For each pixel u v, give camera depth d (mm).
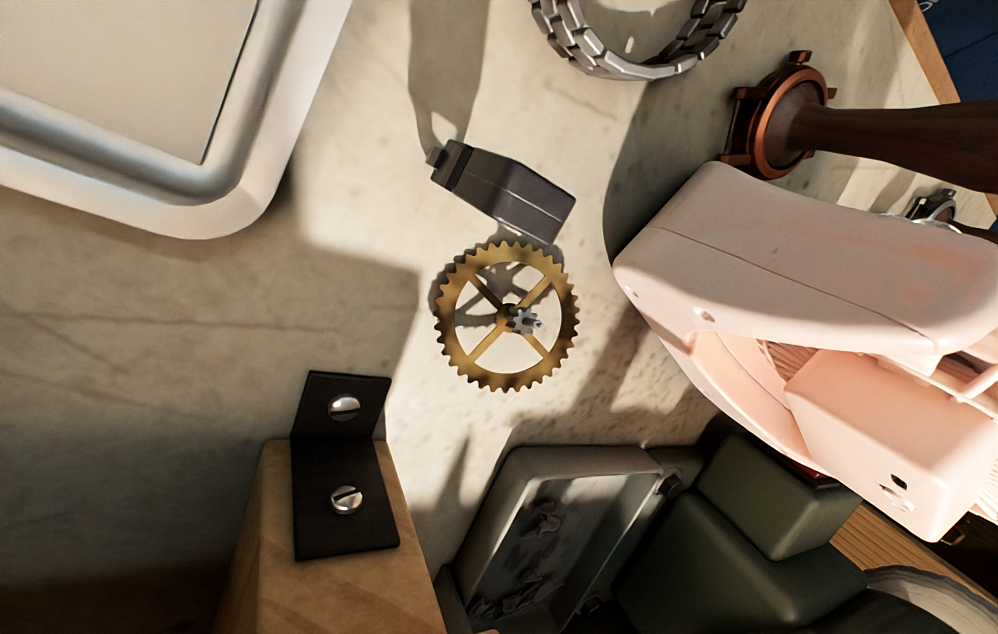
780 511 209
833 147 141
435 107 109
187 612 146
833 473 153
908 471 96
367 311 126
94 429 107
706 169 137
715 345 182
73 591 124
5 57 71
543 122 124
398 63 100
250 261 105
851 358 110
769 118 148
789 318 95
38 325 92
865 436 101
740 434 237
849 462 126
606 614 284
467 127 115
